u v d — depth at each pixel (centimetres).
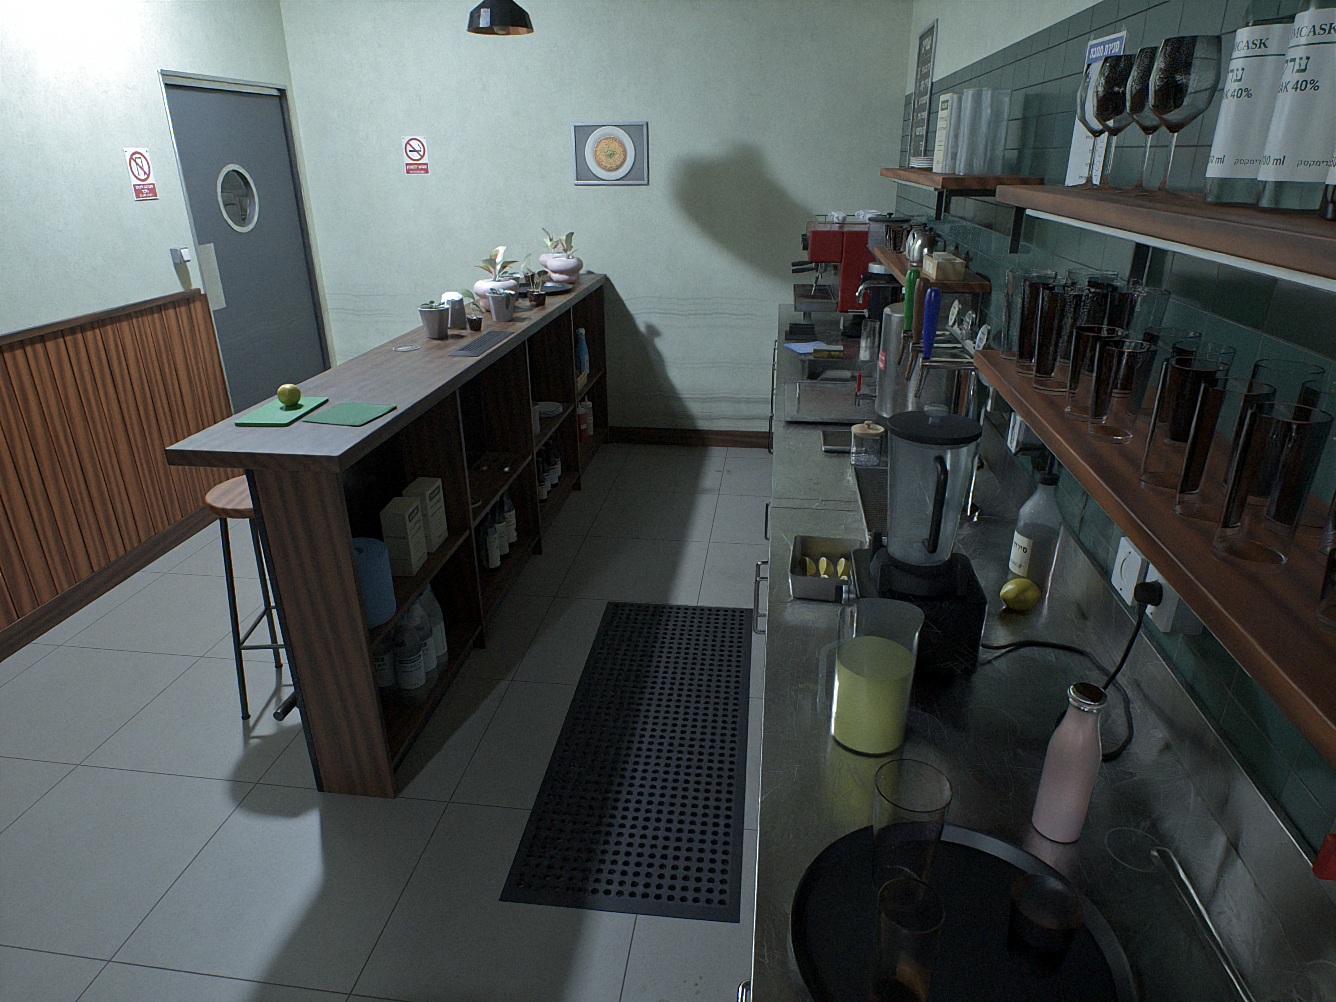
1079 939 90.6
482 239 488.5
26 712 273.0
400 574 256.4
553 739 260.6
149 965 186.7
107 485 347.7
